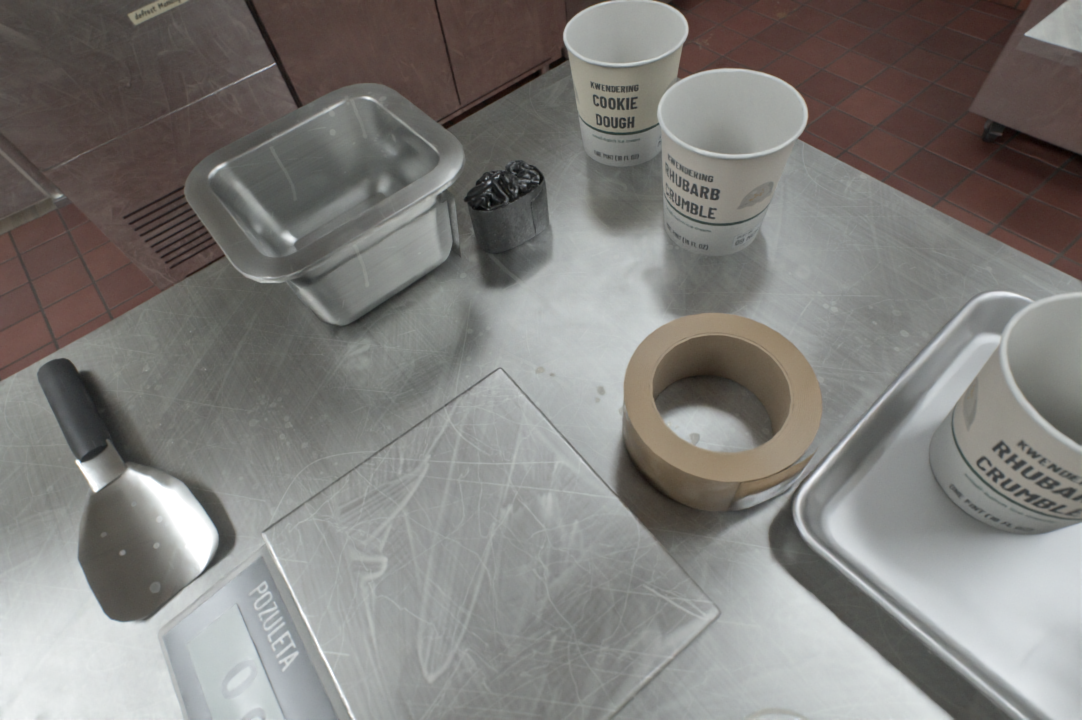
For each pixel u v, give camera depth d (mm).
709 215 430
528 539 313
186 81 1418
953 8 2216
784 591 328
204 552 370
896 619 294
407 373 435
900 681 300
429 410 416
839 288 438
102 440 406
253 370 451
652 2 493
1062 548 324
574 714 267
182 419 432
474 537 317
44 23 1207
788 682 304
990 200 1679
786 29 2258
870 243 459
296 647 307
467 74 1889
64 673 343
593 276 469
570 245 490
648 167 533
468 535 318
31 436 437
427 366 437
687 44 2272
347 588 308
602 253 481
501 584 302
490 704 273
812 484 334
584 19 499
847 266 449
